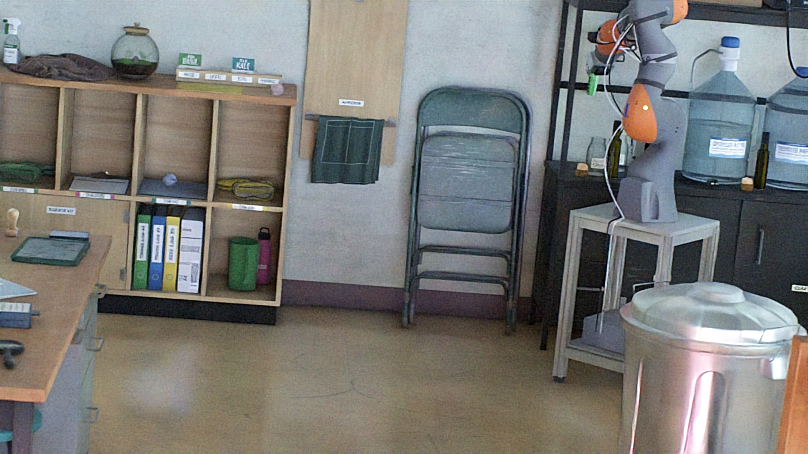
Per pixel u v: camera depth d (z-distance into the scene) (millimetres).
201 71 7552
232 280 7647
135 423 6244
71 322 4569
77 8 7642
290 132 7382
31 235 5419
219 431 6241
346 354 7268
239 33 7698
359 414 6552
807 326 7621
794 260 7560
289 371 6980
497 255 7730
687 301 5440
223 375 6857
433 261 7941
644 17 6917
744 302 5474
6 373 4127
